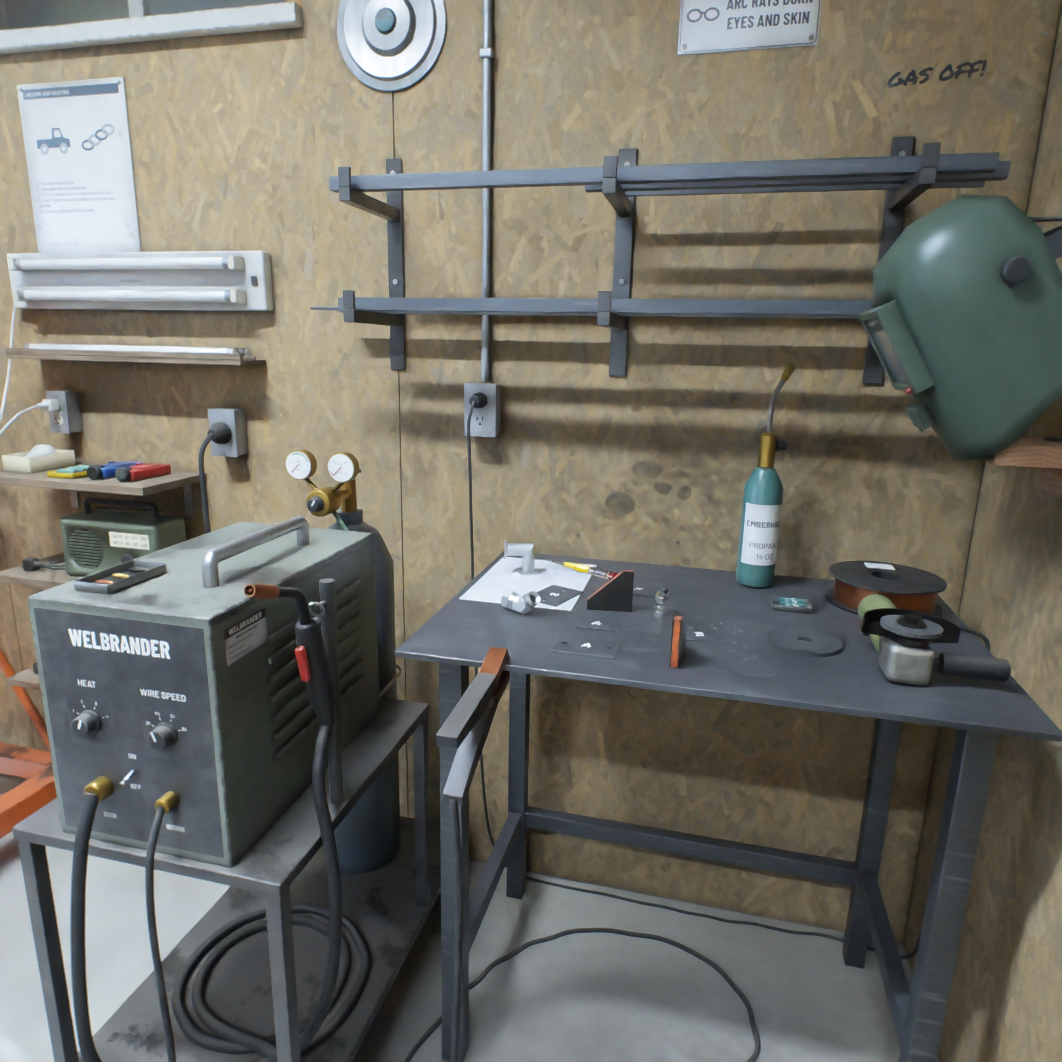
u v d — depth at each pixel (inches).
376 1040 56.07
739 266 56.99
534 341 62.19
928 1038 44.67
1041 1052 40.44
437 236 62.19
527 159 59.03
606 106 56.74
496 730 71.64
